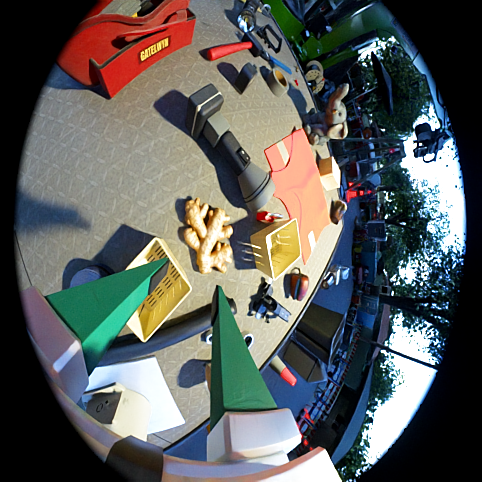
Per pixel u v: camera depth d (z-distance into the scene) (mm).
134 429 116
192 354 284
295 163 471
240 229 357
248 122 369
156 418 202
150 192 242
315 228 546
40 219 91
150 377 214
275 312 346
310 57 1187
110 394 143
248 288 372
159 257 254
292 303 484
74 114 122
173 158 265
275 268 353
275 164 418
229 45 289
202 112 210
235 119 345
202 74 287
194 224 267
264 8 446
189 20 173
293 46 1196
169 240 265
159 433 202
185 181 282
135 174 223
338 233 751
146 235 239
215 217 291
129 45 116
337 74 2591
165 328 241
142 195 233
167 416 220
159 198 253
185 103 270
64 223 133
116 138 192
